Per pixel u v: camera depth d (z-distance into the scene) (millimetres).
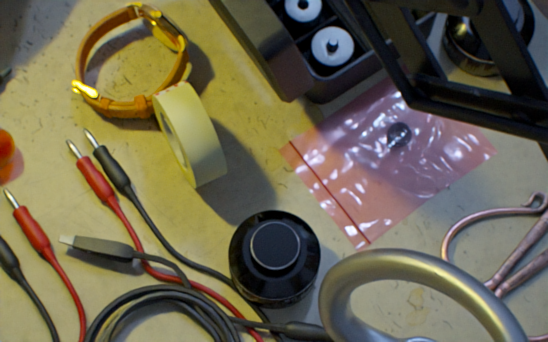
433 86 339
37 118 739
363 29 332
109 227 720
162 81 745
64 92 744
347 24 737
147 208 723
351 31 735
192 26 755
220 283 711
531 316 705
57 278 712
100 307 707
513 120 317
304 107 741
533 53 750
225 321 695
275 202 724
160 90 721
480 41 722
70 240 707
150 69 748
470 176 729
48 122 738
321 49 727
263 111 740
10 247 711
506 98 317
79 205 724
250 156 732
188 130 678
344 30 741
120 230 720
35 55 750
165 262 704
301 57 651
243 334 703
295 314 706
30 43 752
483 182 727
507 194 725
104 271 713
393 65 339
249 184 727
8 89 744
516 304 707
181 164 717
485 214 718
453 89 332
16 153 733
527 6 732
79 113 740
